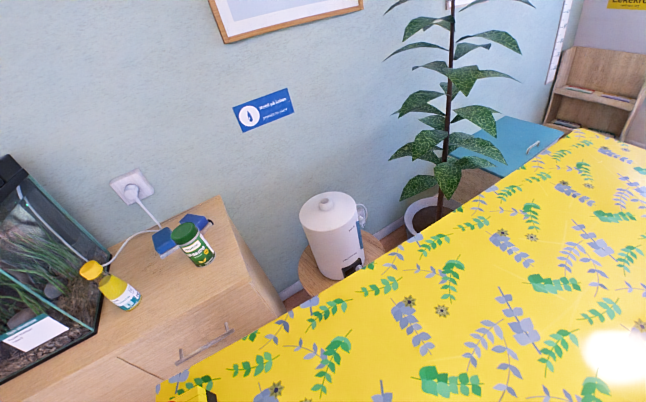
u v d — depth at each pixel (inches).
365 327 15.97
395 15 35.93
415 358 13.98
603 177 21.68
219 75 28.29
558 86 74.42
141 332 20.06
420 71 43.63
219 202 33.51
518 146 53.25
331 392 13.43
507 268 17.06
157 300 22.49
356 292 18.04
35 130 21.46
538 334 13.43
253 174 36.60
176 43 24.66
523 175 24.17
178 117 28.11
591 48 66.25
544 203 20.86
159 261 26.62
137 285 24.39
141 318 21.18
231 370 15.24
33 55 18.97
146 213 31.12
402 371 13.60
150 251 28.23
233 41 26.79
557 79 72.21
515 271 16.75
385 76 40.34
